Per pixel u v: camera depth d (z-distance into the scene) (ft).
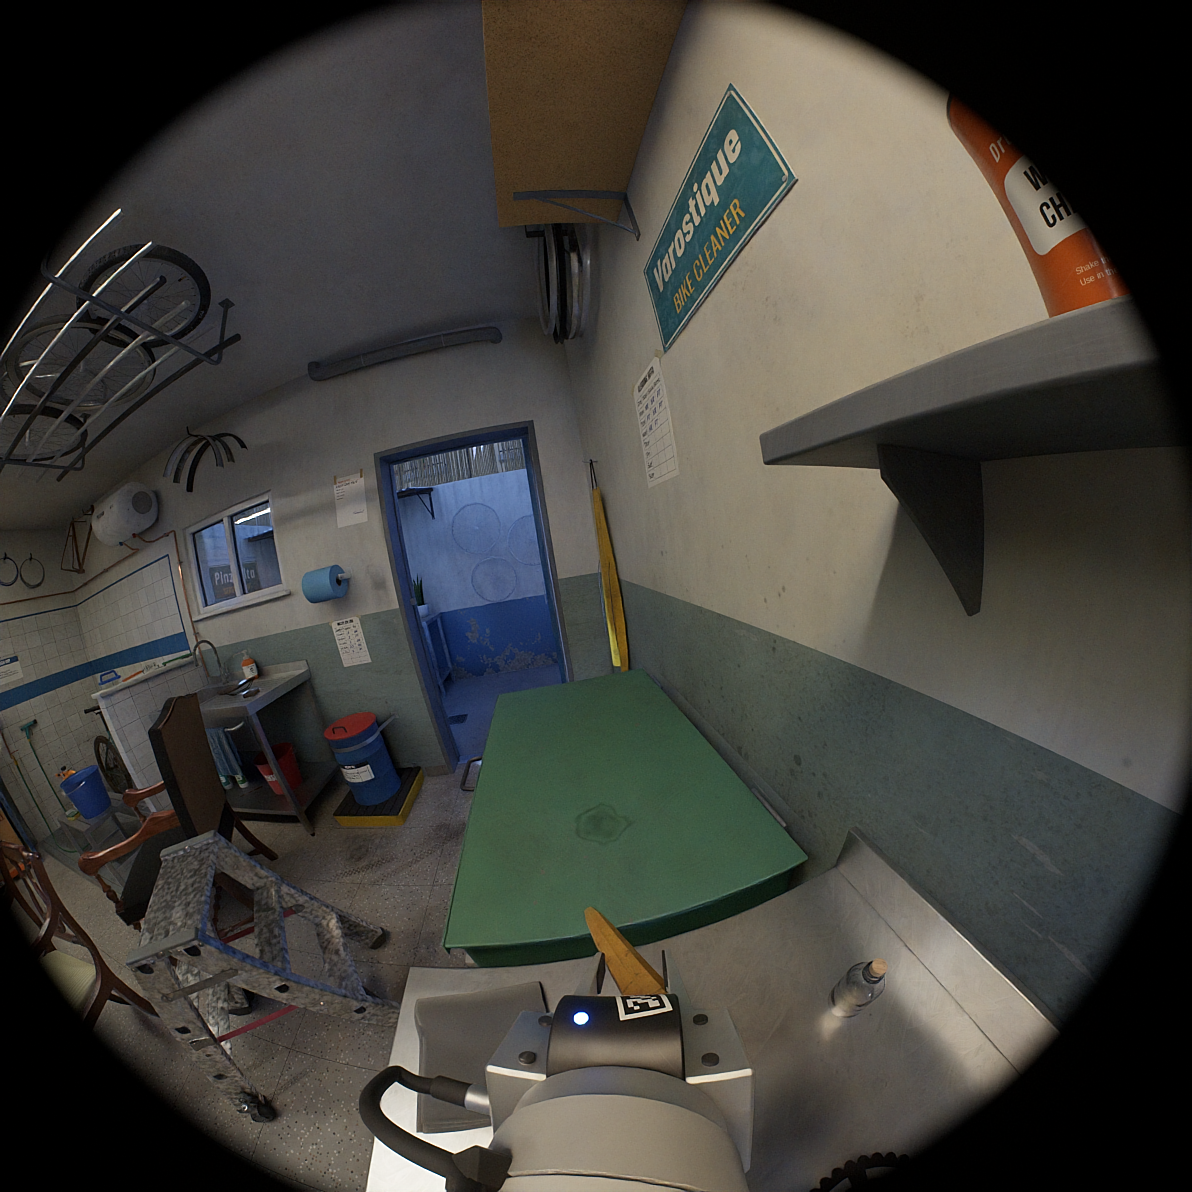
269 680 5.279
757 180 0.608
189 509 4.738
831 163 0.349
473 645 12.460
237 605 5.222
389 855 4.339
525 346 5.216
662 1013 0.219
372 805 5.190
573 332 3.375
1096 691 0.214
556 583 6.149
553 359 5.333
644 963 0.505
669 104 0.628
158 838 2.134
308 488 5.198
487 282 3.902
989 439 0.279
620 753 2.211
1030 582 0.375
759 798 1.531
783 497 1.270
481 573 11.996
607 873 1.277
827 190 0.430
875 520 0.834
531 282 4.093
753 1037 0.500
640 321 2.118
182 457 4.153
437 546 11.609
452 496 11.335
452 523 11.301
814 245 0.607
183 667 4.851
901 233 0.340
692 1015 0.249
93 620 4.449
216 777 3.361
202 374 3.135
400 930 3.007
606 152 1.099
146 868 1.659
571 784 1.962
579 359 4.424
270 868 3.639
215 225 1.100
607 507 4.700
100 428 2.338
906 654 0.783
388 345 4.849
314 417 4.926
